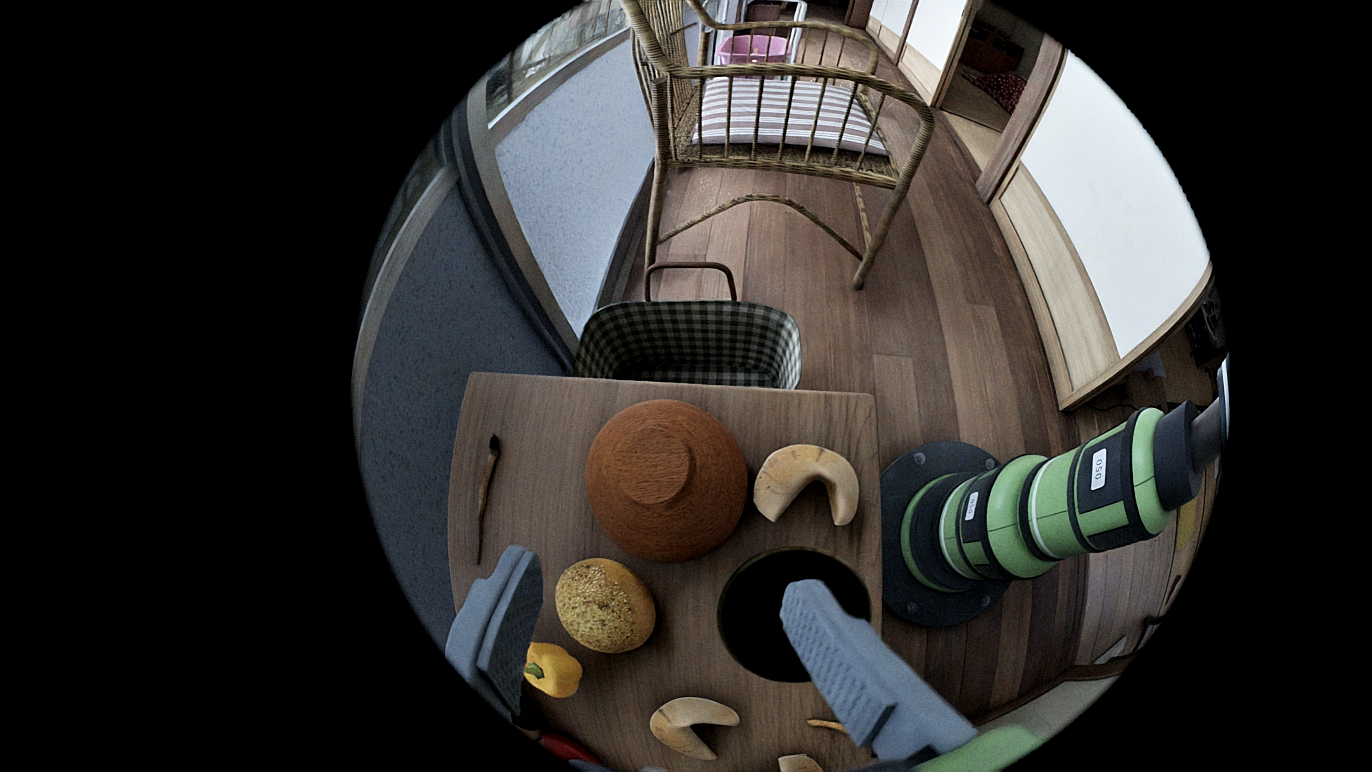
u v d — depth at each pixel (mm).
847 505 260
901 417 896
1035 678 631
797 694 220
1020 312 1098
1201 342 1196
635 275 964
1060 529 373
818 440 303
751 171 1193
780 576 178
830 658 87
